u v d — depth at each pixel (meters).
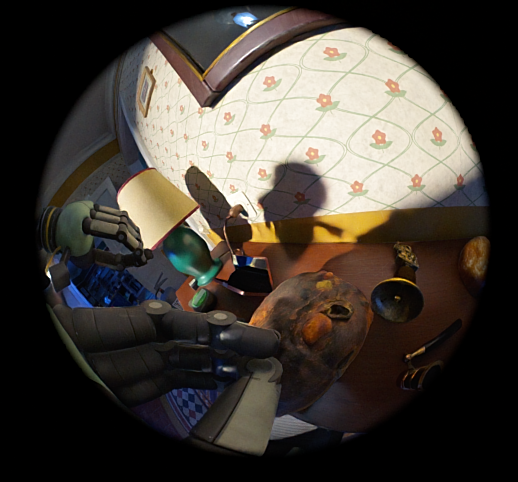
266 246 0.377
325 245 0.265
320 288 0.116
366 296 0.138
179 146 0.305
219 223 0.508
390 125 0.074
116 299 1.491
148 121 0.270
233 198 0.345
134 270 1.003
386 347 0.065
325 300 0.100
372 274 0.157
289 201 0.265
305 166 0.195
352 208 0.196
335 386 0.060
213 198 0.406
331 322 0.078
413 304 0.065
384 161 0.114
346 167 0.158
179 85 0.137
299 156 0.188
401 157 0.091
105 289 2.132
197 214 0.574
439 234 0.089
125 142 0.561
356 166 0.147
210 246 0.721
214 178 0.334
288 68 0.080
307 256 0.269
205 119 0.204
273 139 0.186
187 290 0.392
